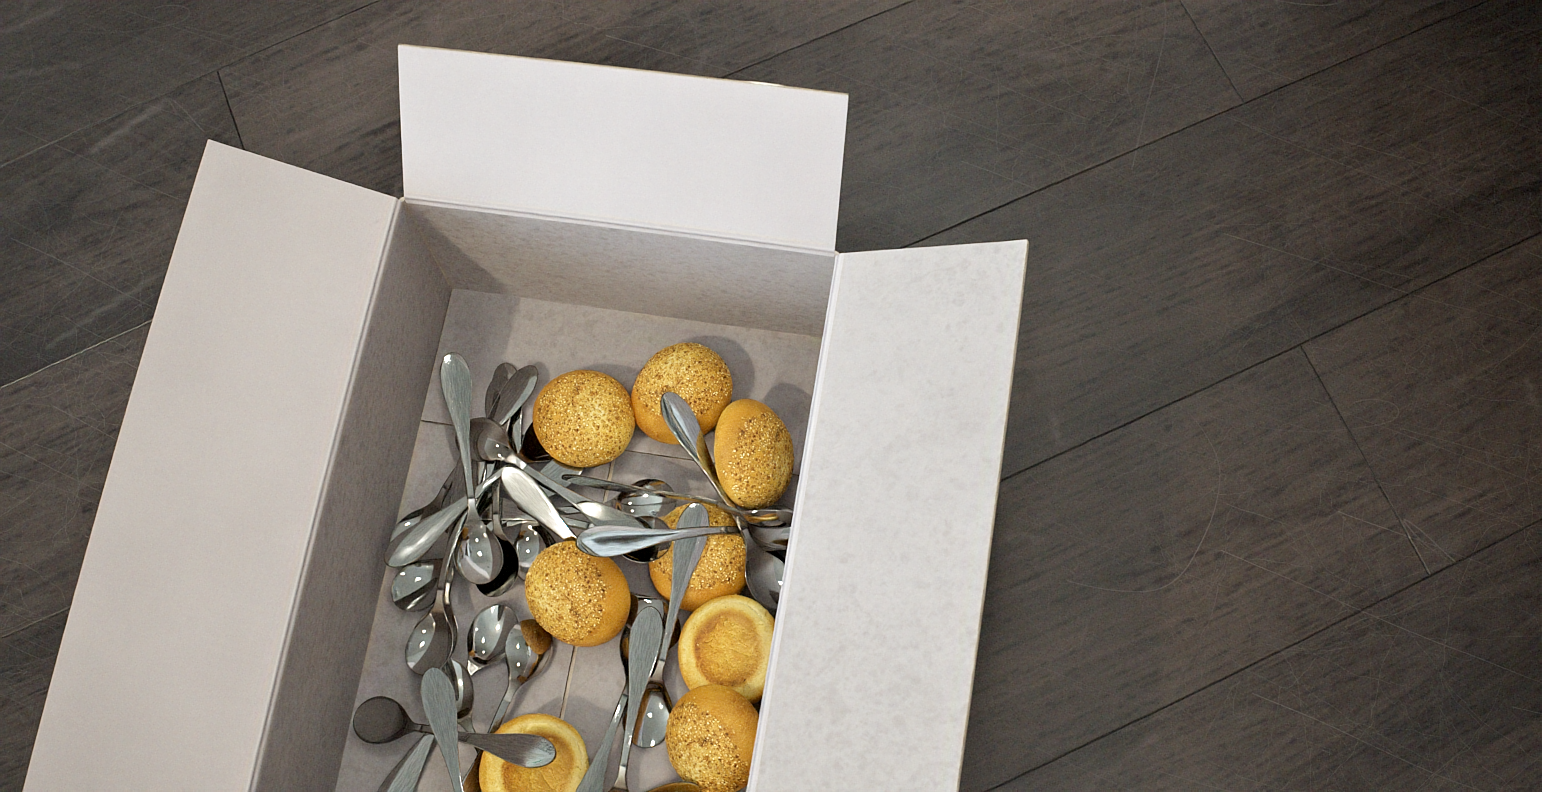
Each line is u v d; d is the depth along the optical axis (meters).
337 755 1.155
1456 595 1.162
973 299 1.038
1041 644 1.169
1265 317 1.240
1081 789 1.134
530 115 1.091
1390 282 1.244
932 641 0.967
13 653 1.209
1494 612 1.156
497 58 1.074
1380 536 1.180
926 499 1.003
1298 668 1.152
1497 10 1.317
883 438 1.033
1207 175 1.281
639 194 1.108
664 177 1.098
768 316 1.226
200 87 1.361
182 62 1.371
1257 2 1.331
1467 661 1.146
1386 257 1.251
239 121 1.348
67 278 1.310
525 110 1.090
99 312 1.298
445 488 1.214
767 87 1.055
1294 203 1.270
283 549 1.049
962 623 0.962
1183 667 1.158
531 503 1.188
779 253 1.120
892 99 1.318
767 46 1.341
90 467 1.255
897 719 0.960
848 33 1.341
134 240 1.317
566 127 1.091
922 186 1.292
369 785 1.159
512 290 1.262
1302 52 1.313
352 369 1.095
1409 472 1.194
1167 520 1.193
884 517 1.012
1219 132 1.293
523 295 1.268
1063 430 1.220
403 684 1.182
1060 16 1.335
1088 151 1.294
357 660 1.174
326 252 1.106
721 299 1.210
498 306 1.271
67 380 1.280
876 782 0.952
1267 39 1.319
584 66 1.068
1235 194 1.275
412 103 1.100
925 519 0.998
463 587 1.203
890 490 1.017
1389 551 1.176
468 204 1.132
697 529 1.156
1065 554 1.190
